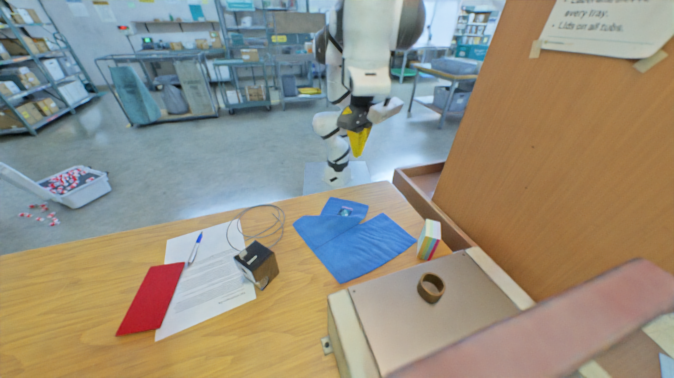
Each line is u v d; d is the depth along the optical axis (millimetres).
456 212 788
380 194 957
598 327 215
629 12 349
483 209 680
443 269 480
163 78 3567
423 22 422
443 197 836
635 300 236
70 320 546
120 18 4711
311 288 622
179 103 3662
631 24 349
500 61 552
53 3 4297
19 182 1640
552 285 534
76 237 1753
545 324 217
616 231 412
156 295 585
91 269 658
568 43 425
